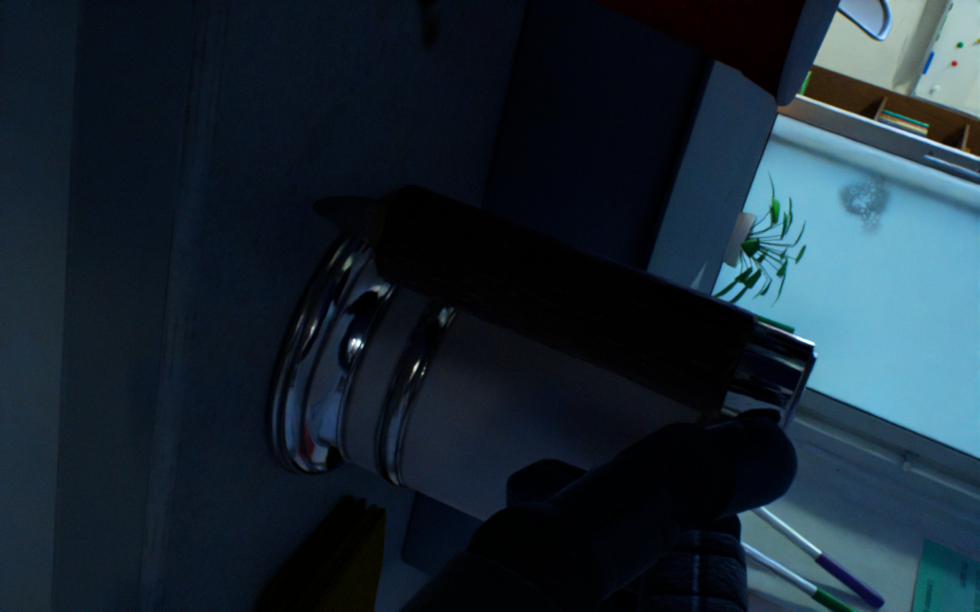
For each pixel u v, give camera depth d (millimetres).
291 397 344
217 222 279
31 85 307
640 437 327
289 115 291
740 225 2348
